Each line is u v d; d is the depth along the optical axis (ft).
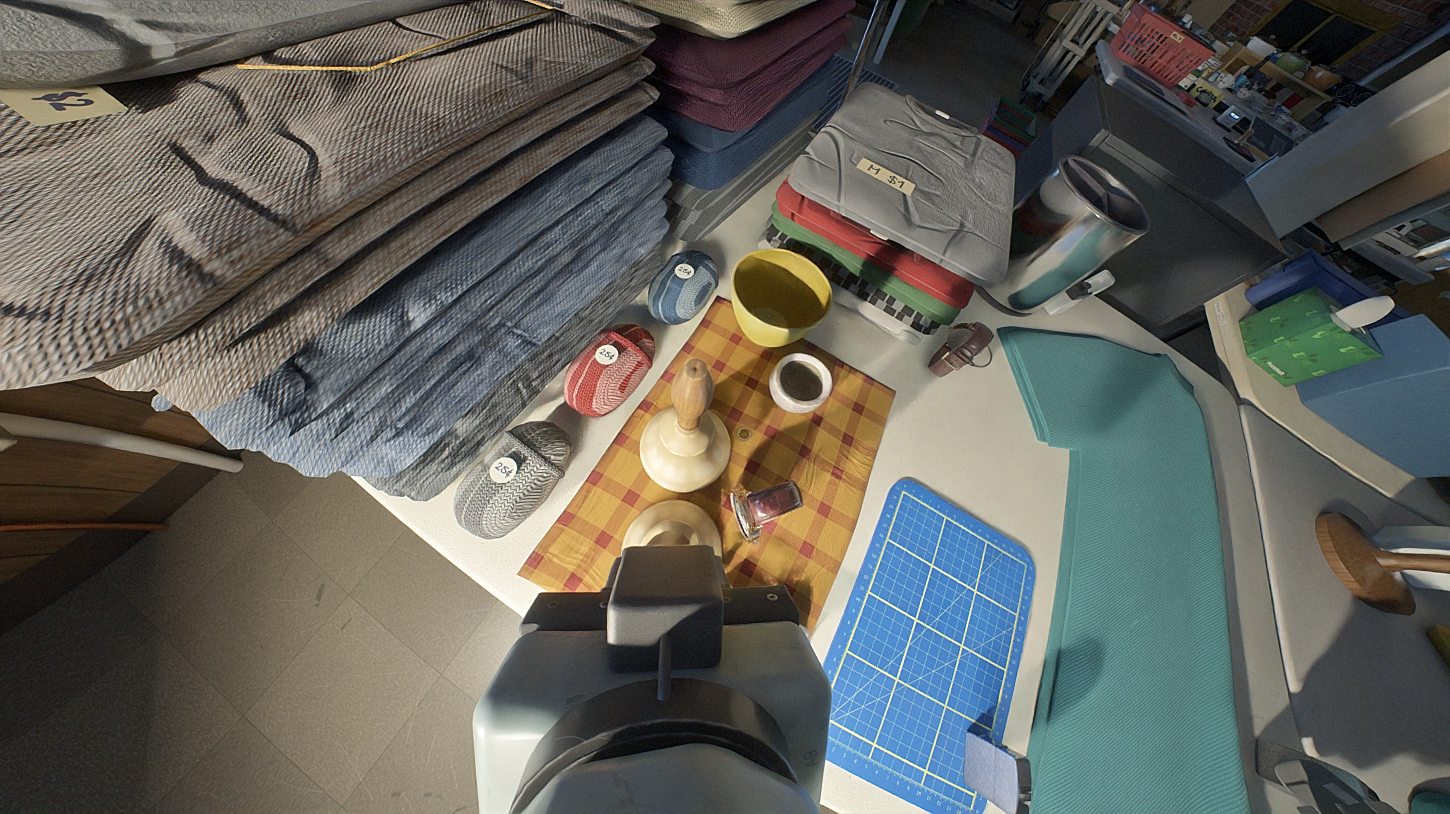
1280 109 7.280
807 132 1.905
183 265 0.311
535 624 0.354
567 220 0.762
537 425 0.936
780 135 1.453
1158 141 1.623
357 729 2.134
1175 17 11.453
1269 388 1.872
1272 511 1.432
